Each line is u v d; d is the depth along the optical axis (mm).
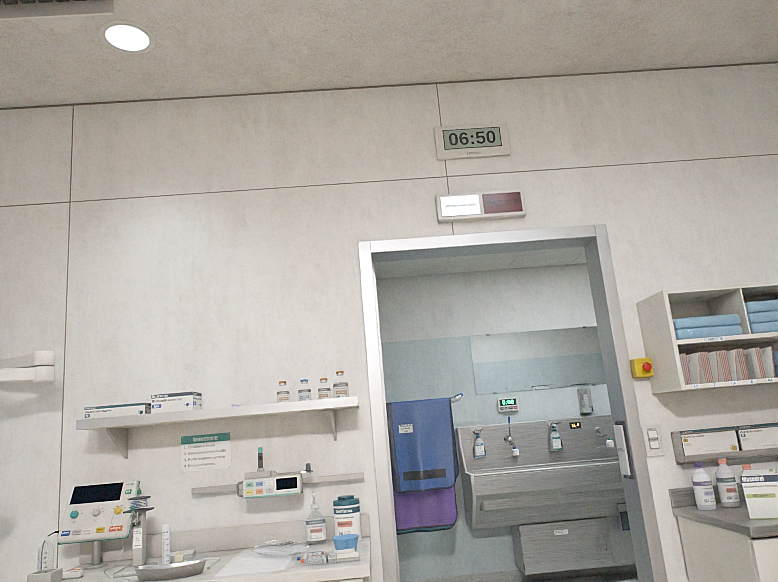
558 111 3049
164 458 2618
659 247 2902
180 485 2595
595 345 5583
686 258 2894
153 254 2820
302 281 2813
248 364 2719
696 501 2516
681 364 2525
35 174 2892
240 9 2435
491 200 2880
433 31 2674
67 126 2952
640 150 3014
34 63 2656
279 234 2860
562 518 4917
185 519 2565
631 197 2956
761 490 2210
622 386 2740
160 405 2497
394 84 3055
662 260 2888
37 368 2401
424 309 5619
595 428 5341
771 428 2651
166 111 2985
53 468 2595
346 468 2631
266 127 2982
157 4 2369
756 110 3084
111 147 2934
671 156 3012
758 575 2071
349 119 3005
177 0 2357
